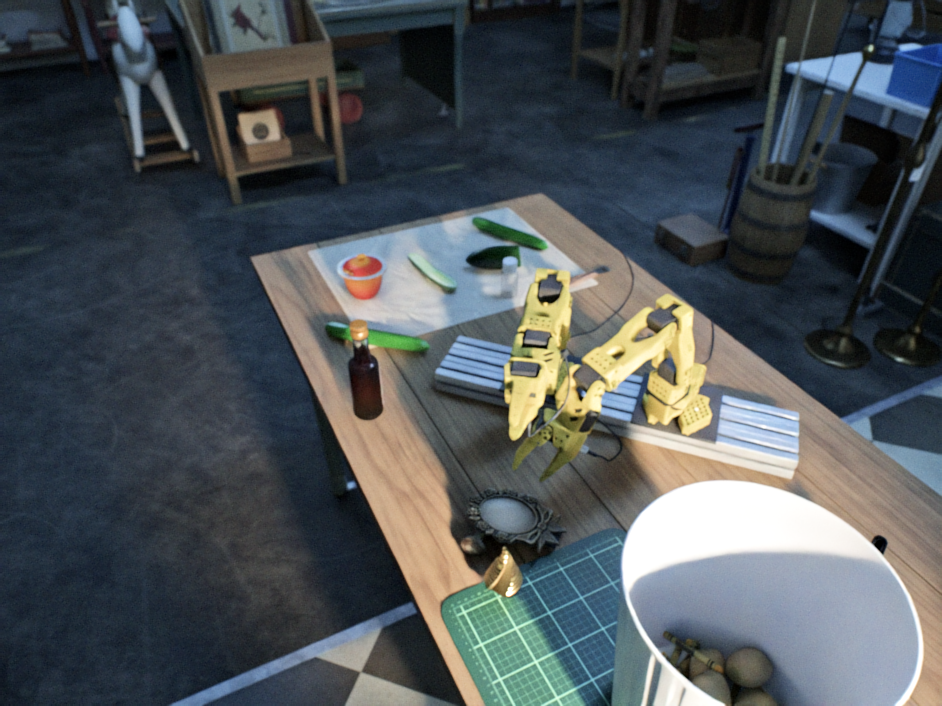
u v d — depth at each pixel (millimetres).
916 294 2722
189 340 2653
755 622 814
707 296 2901
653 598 806
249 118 3616
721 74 4620
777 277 2952
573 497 1074
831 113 4650
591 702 825
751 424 1147
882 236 2312
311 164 3965
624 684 686
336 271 1594
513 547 1002
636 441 1169
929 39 6153
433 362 1335
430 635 910
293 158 3628
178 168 3917
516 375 822
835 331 2673
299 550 1904
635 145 4200
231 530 1956
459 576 963
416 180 3798
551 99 4861
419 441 1168
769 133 2766
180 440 2234
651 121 4523
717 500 740
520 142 4234
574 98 4879
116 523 1975
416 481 1099
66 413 2332
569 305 997
